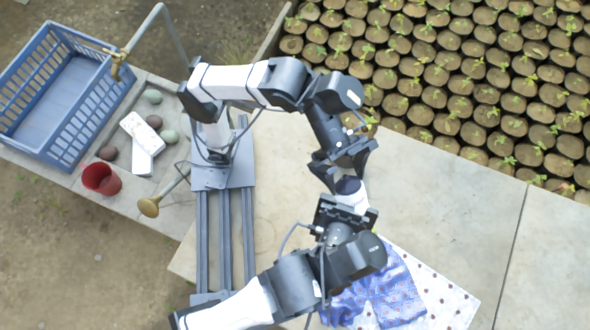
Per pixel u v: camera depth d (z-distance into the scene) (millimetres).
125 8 2452
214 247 1161
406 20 2169
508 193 1214
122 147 1664
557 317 1087
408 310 1083
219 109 900
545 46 2091
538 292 1110
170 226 1499
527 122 1966
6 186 2043
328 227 635
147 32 2395
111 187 1477
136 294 1844
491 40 2123
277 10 2446
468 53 2079
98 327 1794
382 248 548
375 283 1106
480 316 1088
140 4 2474
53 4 2475
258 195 1218
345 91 637
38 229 1958
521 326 1079
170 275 1874
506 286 1117
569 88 2004
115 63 1249
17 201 2014
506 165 1767
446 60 2074
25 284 1866
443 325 1074
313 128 717
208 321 586
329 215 635
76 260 1903
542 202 1204
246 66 719
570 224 1179
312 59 2083
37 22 2423
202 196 1192
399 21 2168
